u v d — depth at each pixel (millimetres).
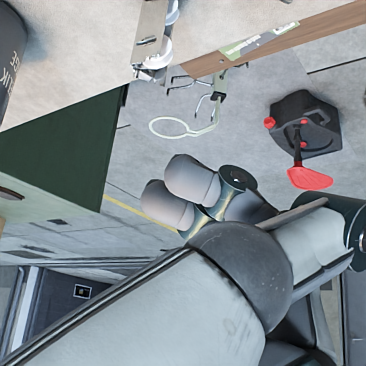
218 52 1003
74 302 9723
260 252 63
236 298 57
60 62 371
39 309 8725
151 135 2373
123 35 329
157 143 2465
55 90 418
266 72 1714
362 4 813
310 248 74
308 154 2046
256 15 294
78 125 1060
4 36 296
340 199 86
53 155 972
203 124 2190
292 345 71
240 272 60
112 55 355
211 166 2711
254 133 2226
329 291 4957
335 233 78
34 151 925
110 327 50
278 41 944
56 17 316
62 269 8863
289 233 74
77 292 10046
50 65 377
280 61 1637
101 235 5098
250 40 946
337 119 1868
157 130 2307
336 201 86
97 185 1089
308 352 75
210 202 120
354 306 4931
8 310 8587
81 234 5169
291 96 1823
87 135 1084
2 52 293
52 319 9090
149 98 1999
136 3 295
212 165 2694
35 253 7105
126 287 57
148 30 254
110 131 1168
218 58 1025
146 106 2073
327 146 1963
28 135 916
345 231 79
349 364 4672
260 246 64
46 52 359
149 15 260
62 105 445
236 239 64
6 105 306
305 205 82
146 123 2242
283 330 80
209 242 65
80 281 9992
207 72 1084
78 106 1069
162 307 53
